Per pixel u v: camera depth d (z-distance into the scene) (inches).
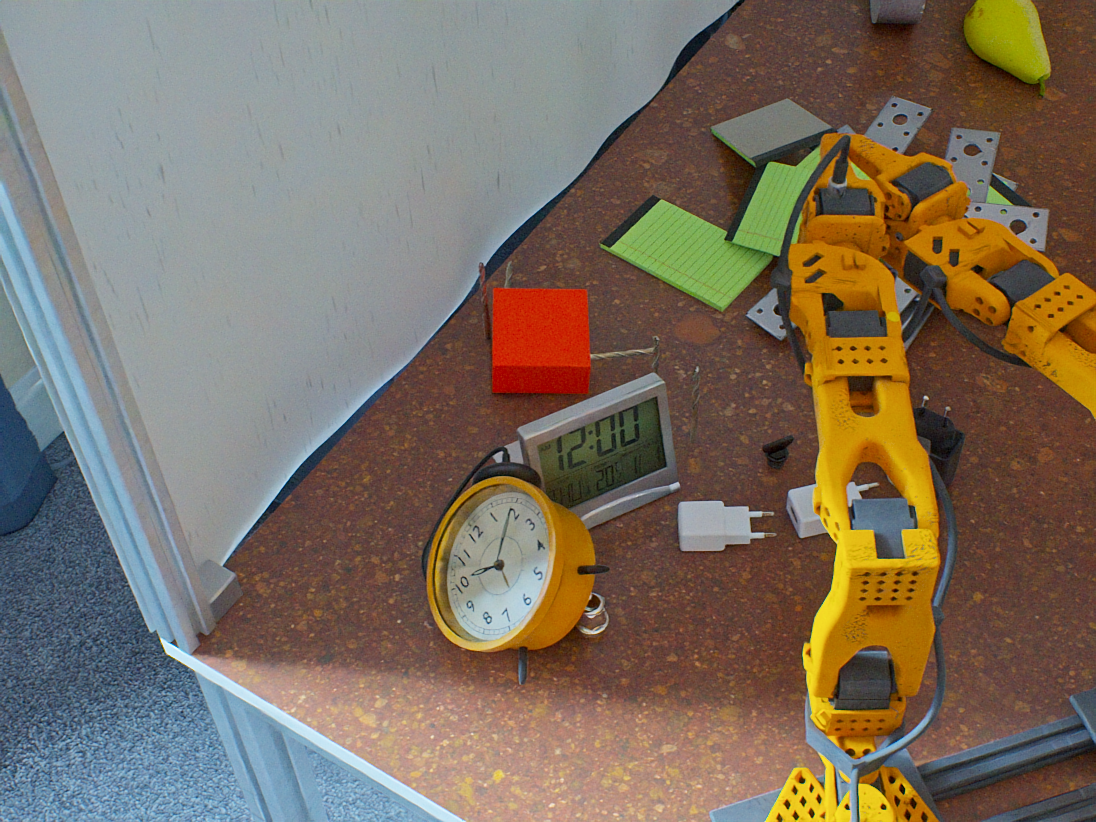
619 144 57.97
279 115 40.94
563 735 42.87
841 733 37.97
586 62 53.92
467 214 51.40
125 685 76.52
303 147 42.39
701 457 48.68
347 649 44.84
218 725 49.25
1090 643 44.03
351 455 49.27
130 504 39.55
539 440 44.67
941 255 38.39
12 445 77.85
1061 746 41.20
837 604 34.21
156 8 35.43
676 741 42.62
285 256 43.76
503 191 53.43
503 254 75.24
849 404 36.07
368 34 42.51
